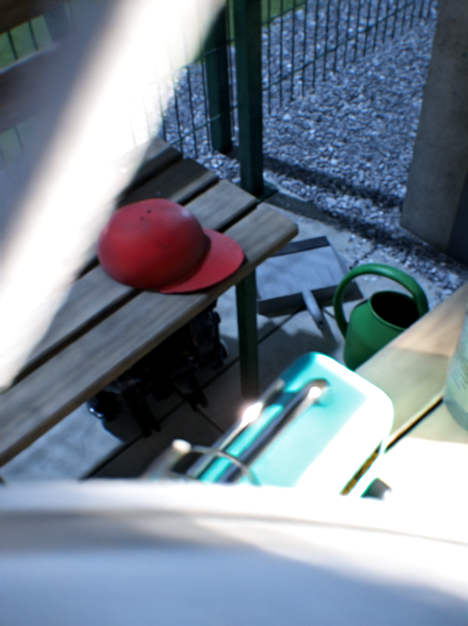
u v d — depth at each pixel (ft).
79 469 4.841
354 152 6.898
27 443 3.371
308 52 8.109
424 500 2.004
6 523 0.198
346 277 4.805
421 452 2.100
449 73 4.949
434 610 0.185
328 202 6.467
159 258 3.776
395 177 6.634
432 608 0.185
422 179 5.698
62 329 3.744
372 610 0.183
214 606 0.181
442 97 5.106
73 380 3.530
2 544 0.190
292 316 5.627
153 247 3.759
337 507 0.216
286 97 7.555
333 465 1.529
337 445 1.552
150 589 0.182
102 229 3.950
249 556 0.189
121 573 0.184
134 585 0.182
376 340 4.765
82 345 3.669
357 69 7.826
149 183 4.475
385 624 0.182
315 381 1.525
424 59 7.932
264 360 5.358
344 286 4.881
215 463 1.534
